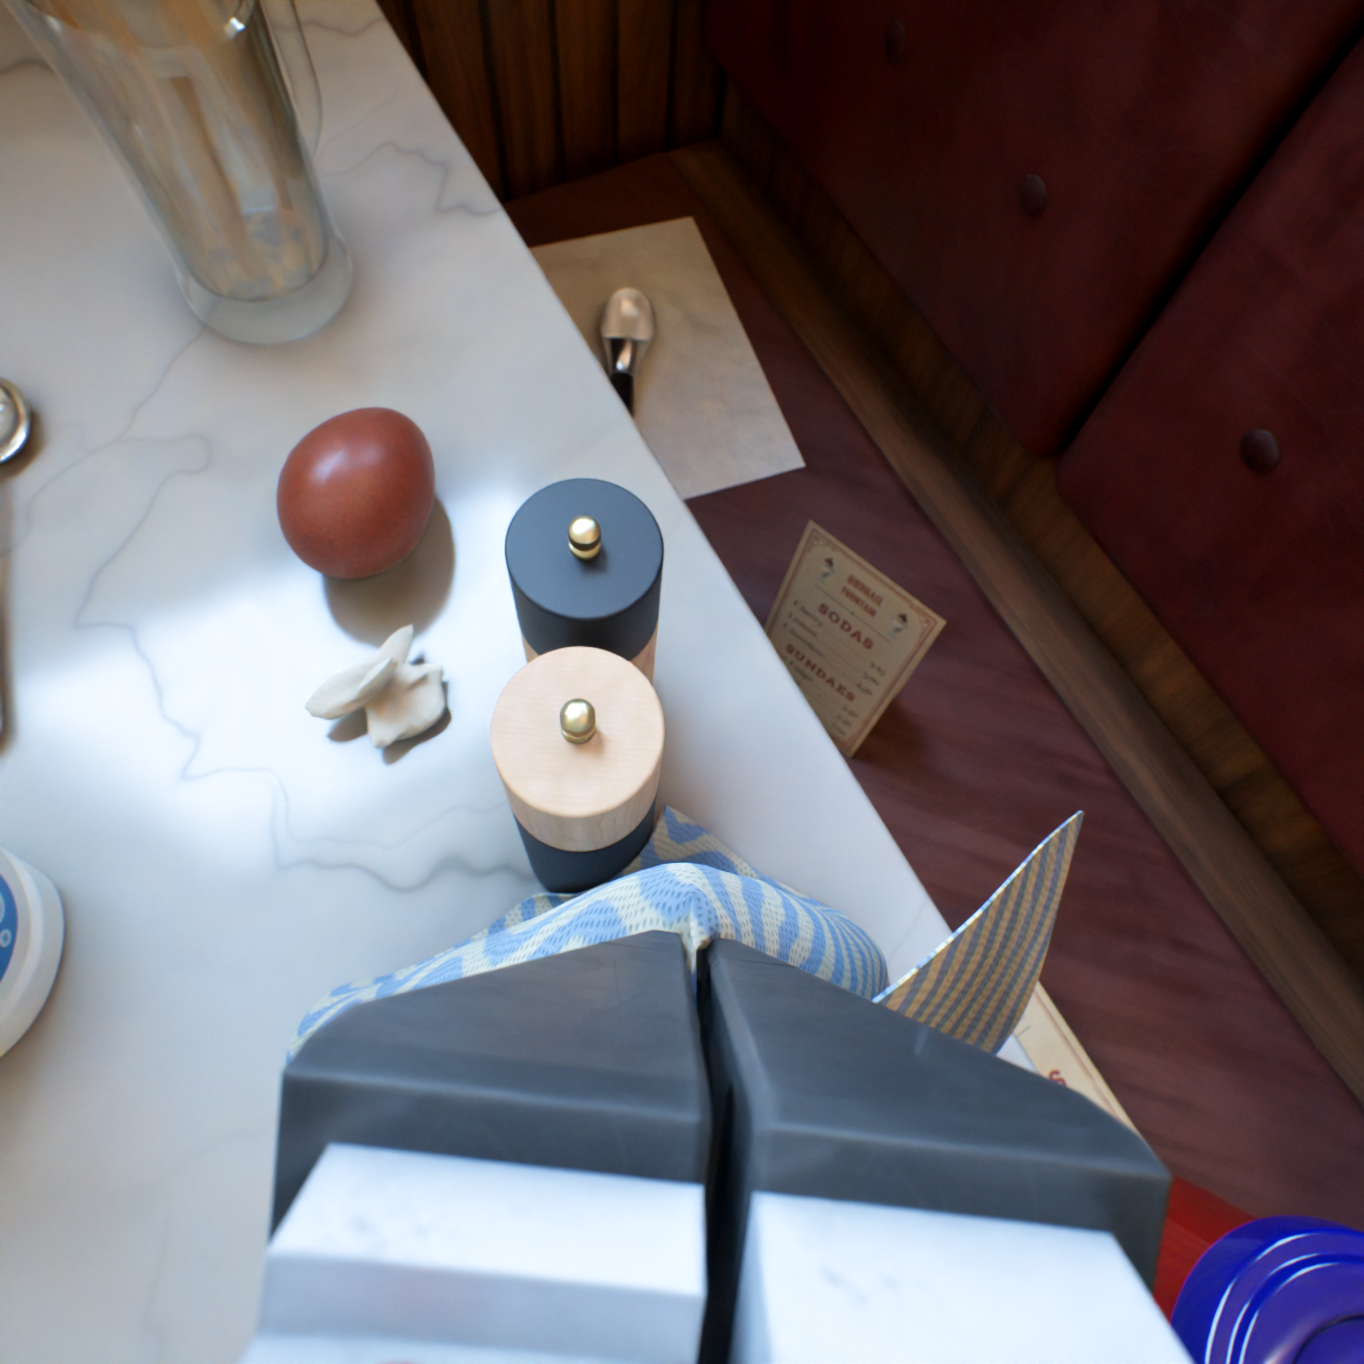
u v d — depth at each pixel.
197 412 0.424
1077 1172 0.055
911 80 0.636
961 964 0.181
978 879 0.657
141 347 0.435
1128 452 0.602
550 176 0.948
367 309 0.457
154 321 0.442
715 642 0.403
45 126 0.480
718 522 0.757
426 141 0.509
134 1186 0.303
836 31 0.682
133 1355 0.288
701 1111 0.055
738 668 0.399
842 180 0.748
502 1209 0.050
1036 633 0.785
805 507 0.772
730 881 0.154
